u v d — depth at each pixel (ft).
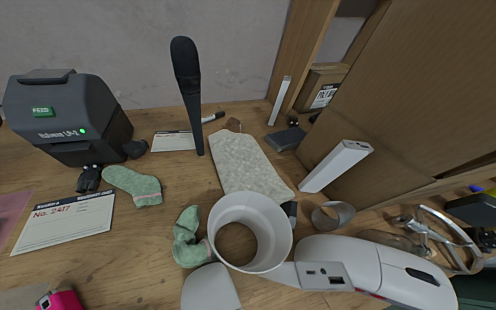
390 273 0.359
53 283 0.547
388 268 0.365
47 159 0.940
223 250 0.643
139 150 0.954
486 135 0.344
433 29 0.379
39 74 0.663
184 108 1.442
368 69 0.533
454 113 0.379
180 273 0.583
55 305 0.452
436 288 0.330
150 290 0.546
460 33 0.344
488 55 0.319
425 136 0.438
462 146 0.380
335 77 1.222
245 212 0.578
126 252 0.622
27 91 0.640
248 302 0.535
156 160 0.975
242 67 1.354
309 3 0.941
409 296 0.334
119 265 0.592
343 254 0.425
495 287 1.760
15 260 0.588
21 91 0.637
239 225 0.717
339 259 0.423
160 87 1.320
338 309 0.533
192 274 0.442
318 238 0.518
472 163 0.768
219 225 0.633
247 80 1.466
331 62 1.414
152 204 0.752
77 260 0.597
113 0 0.868
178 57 0.517
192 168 0.942
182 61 0.524
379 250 0.398
